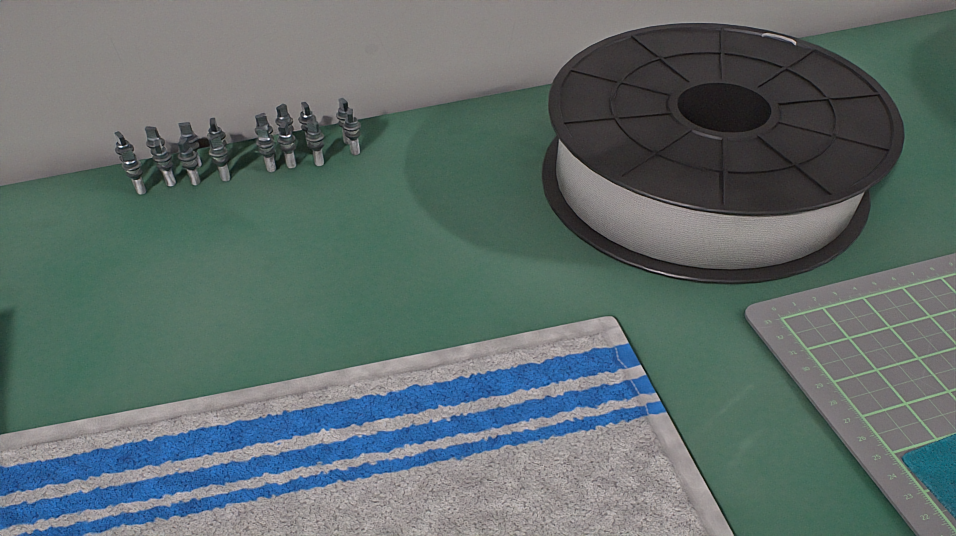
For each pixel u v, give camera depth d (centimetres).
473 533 45.7
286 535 45.5
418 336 54.6
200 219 61.0
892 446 49.2
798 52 63.1
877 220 61.3
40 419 50.6
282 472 47.9
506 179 63.8
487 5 65.5
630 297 56.7
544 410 50.5
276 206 61.9
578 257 58.9
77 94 61.1
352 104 68.6
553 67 71.8
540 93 70.4
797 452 49.4
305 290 56.9
